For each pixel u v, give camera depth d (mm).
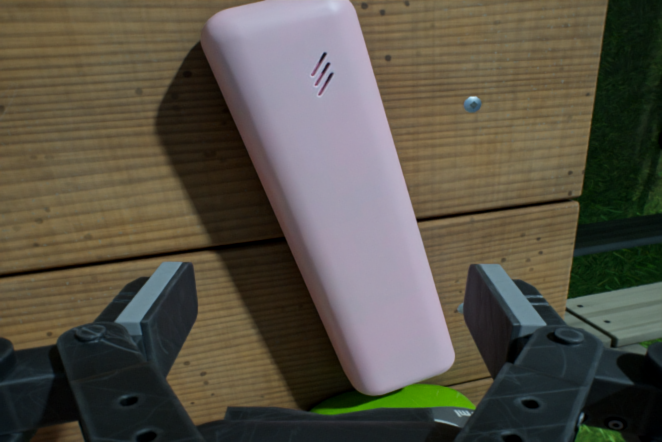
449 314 270
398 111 218
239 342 244
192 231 216
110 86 186
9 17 170
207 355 242
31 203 195
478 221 251
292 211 195
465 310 148
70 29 176
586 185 1258
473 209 248
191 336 236
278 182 189
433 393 273
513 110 232
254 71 169
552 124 240
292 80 173
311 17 167
